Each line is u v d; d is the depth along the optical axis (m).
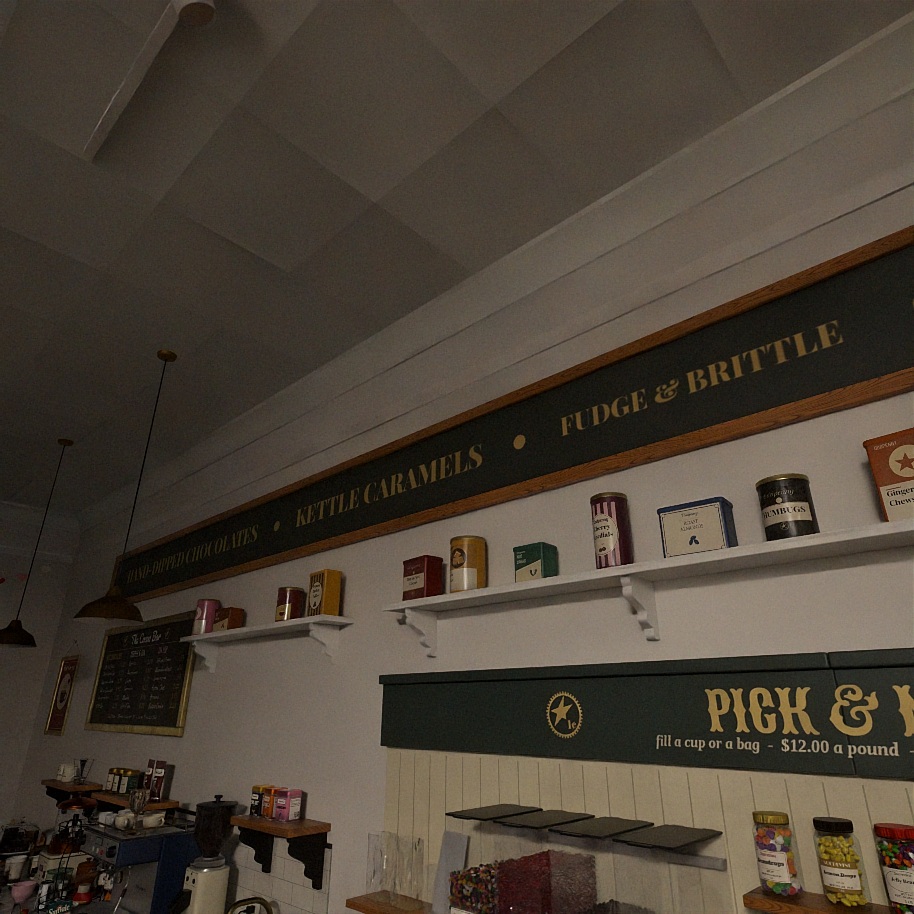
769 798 1.455
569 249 2.425
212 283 2.748
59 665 5.419
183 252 2.561
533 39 1.742
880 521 1.486
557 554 2.107
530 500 2.258
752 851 1.448
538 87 1.881
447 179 2.206
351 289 2.781
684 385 1.935
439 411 2.771
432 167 2.160
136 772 3.607
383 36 1.734
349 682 2.666
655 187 2.174
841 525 1.540
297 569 3.208
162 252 2.566
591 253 2.374
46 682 5.534
